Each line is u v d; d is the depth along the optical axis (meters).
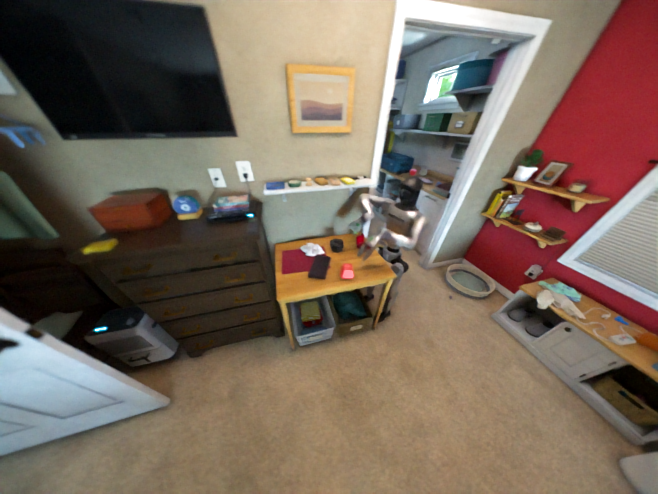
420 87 2.626
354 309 1.606
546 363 1.393
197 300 1.088
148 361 1.343
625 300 1.243
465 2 0.934
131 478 0.960
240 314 1.262
